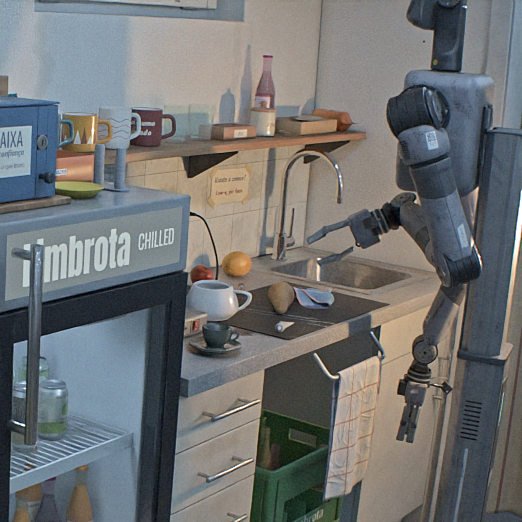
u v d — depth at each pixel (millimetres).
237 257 3302
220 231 3437
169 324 2304
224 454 2640
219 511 2681
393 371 3264
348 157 3668
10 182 1999
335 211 3737
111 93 2940
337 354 3243
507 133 2442
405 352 3301
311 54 3638
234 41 3300
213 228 3406
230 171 3407
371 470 3298
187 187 3263
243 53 3348
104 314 2136
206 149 2951
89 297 2092
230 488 2696
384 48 3508
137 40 2971
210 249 3418
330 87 3661
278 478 2888
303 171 3733
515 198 2475
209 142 3049
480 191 2530
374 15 3507
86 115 2745
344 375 2787
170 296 2282
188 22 3118
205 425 2550
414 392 2943
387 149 3570
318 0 3605
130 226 2143
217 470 2633
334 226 2743
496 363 2555
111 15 2877
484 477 2647
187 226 2281
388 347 3202
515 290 3585
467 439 2629
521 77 3342
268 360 2618
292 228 3613
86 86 2862
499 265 2518
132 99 3008
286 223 3720
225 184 3402
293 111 3626
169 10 3205
